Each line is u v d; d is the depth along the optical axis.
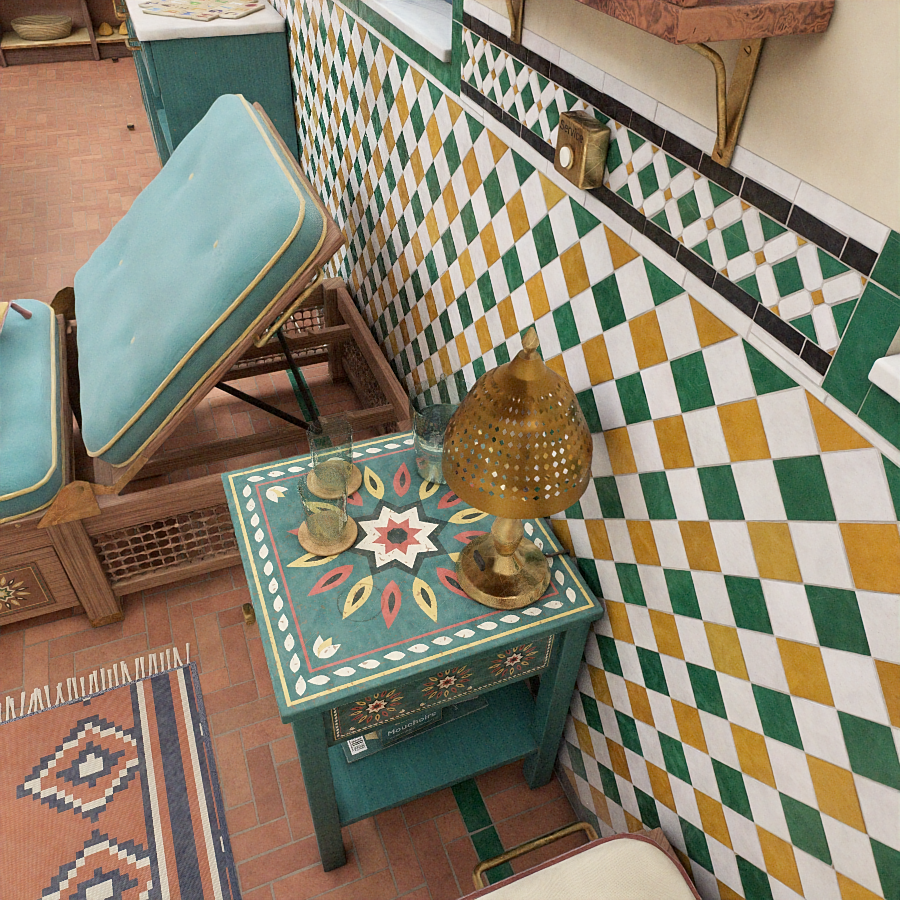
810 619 0.692
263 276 1.296
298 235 1.282
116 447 1.405
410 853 1.336
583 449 0.888
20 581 1.521
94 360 1.548
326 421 1.777
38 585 1.545
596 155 0.818
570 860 0.937
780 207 0.615
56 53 4.814
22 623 1.673
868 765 0.665
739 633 0.798
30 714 1.508
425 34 1.206
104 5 5.007
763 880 0.863
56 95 4.353
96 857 1.312
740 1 0.507
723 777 0.893
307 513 1.181
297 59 2.135
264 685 1.575
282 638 1.009
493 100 1.052
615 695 1.121
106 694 1.543
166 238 1.574
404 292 1.668
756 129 0.621
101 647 1.632
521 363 0.842
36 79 4.565
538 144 0.962
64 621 1.679
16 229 3.087
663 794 1.048
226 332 1.336
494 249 1.164
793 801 0.777
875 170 0.528
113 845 1.327
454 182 1.253
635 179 0.788
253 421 2.213
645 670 1.014
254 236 1.302
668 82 0.708
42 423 1.523
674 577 0.894
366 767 1.289
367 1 1.420
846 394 0.595
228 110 1.657
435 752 1.312
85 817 1.361
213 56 2.147
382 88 1.493
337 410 2.262
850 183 0.550
